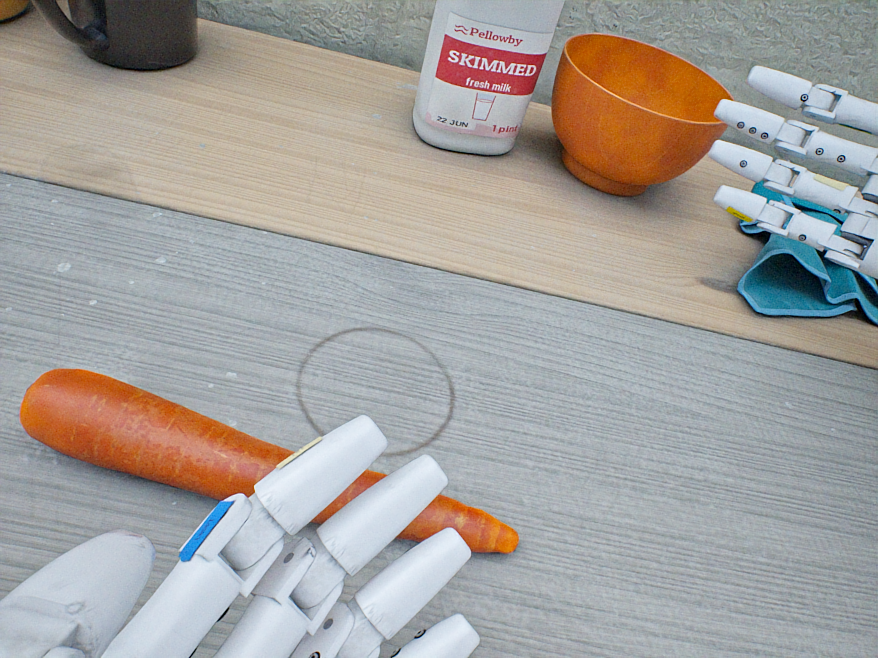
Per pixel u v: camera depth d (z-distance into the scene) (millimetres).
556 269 331
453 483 228
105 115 335
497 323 292
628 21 446
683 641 205
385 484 144
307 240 305
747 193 305
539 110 461
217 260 278
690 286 349
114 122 332
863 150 281
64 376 192
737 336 330
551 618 201
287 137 360
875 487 274
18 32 375
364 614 143
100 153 311
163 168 314
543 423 257
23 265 251
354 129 382
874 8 423
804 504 258
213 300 262
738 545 237
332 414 236
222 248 284
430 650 148
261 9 460
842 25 433
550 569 213
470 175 376
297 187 329
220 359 242
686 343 313
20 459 197
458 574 204
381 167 360
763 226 305
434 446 237
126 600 81
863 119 281
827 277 354
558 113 375
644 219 388
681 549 230
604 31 453
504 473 235
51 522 186
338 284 285
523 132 431
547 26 336
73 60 366
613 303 322
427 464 145
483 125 375
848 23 432
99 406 187
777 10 431
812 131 292
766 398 299
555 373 278
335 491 133
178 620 112
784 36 443
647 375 291
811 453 280
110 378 198
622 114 338
